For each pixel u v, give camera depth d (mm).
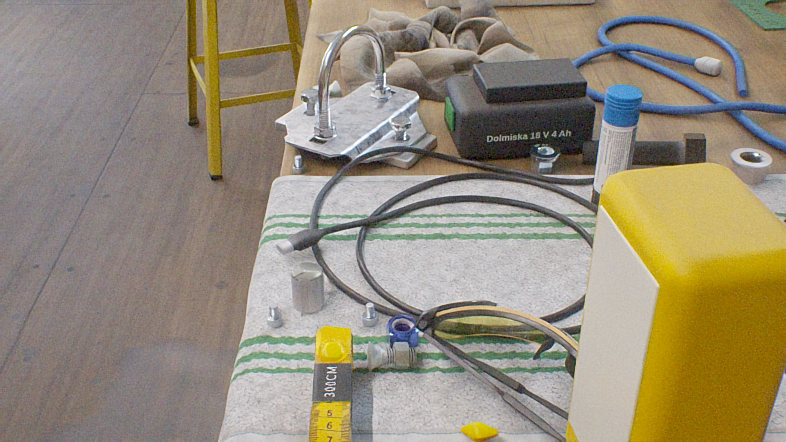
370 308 570
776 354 265
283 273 623
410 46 909
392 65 871
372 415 511
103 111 2840
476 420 508
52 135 2706
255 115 2813
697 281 246
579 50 964
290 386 531
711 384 267
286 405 517
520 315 508
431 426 504
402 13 986
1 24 3470
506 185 722
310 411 514
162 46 3281
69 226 2292
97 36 3364
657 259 255
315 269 583
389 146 762
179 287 2078
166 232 2268
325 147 741
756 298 251
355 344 562
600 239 291
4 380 1822
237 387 533
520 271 626
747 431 282
